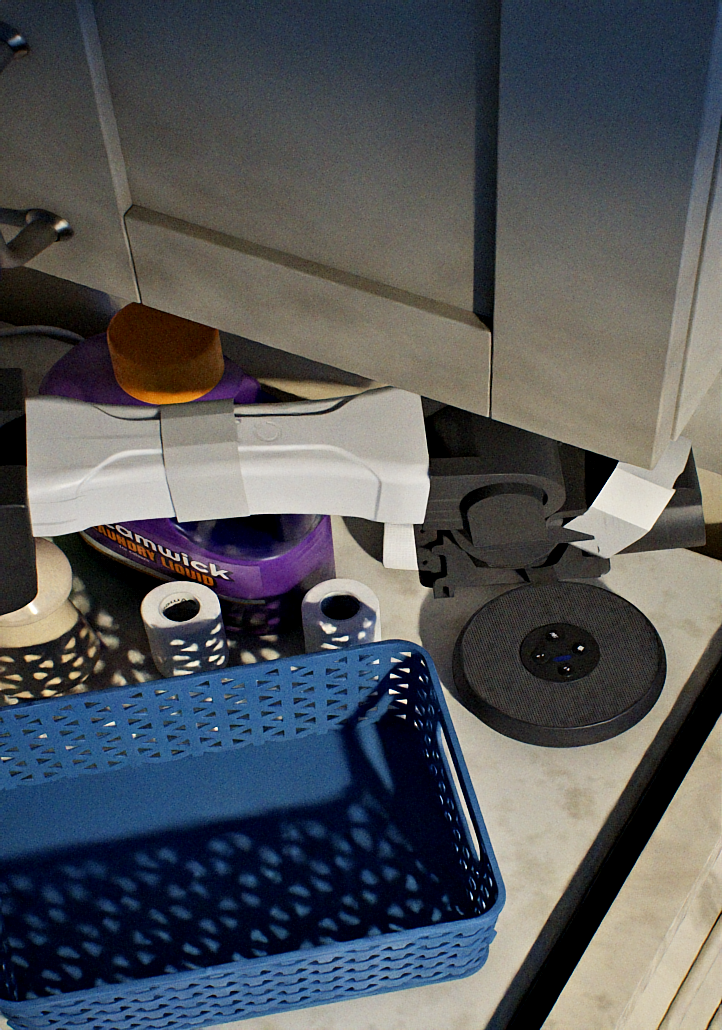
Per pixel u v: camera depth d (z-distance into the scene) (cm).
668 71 79.7
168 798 148.9
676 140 82.6
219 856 146.7
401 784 149.2
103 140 97.2
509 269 93.5
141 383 135.0
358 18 85.1
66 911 144.8
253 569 146.8
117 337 134.4
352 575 158.4
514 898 145.6
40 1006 130.8
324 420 119.0
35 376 167.7
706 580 157.9
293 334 104.6
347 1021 141.4
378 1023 141.3
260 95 91.5
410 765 149.9
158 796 149.0
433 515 121.0
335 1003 142.0
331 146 92.6
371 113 89.7
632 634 151.9
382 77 87.5
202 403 119.1
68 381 141.7
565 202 88.3
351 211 95.9
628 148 84.1
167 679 141.4
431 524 121.8
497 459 118.2
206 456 117.2
